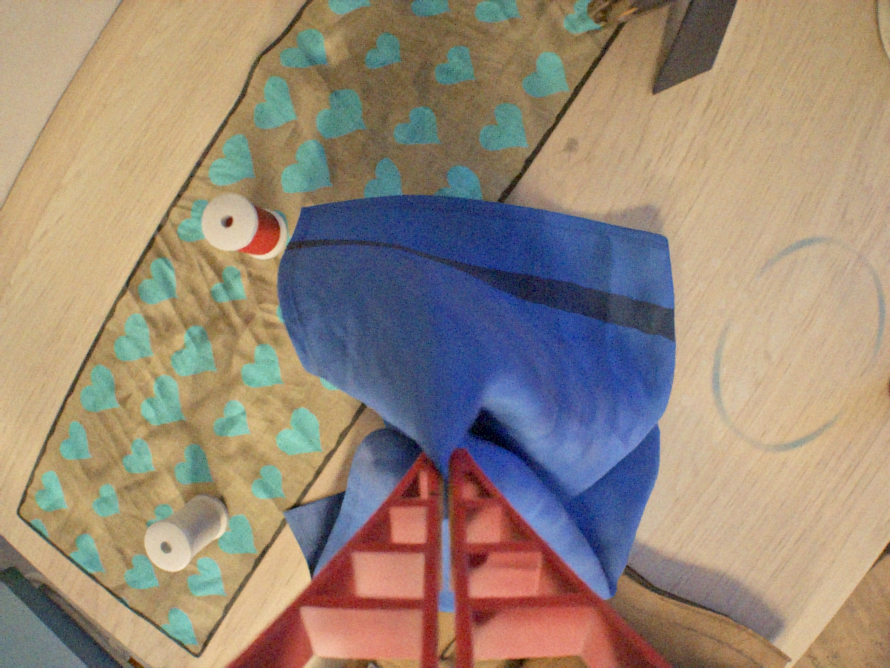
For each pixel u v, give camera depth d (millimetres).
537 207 255
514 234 252
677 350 251
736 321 248
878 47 235
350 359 154
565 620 88
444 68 255
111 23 272
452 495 118
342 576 99
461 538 104
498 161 254
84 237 277
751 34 242
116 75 272
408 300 147
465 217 250
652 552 255
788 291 245
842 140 240
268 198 265
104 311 277
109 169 274
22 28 228
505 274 255
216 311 269
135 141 272
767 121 243
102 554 281
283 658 85
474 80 254
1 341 284
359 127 253
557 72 251
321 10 260
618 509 236
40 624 282
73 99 275
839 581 247
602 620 84
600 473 220
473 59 253
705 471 252
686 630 238
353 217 254
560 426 178
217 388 271
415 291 150
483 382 136
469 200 246
